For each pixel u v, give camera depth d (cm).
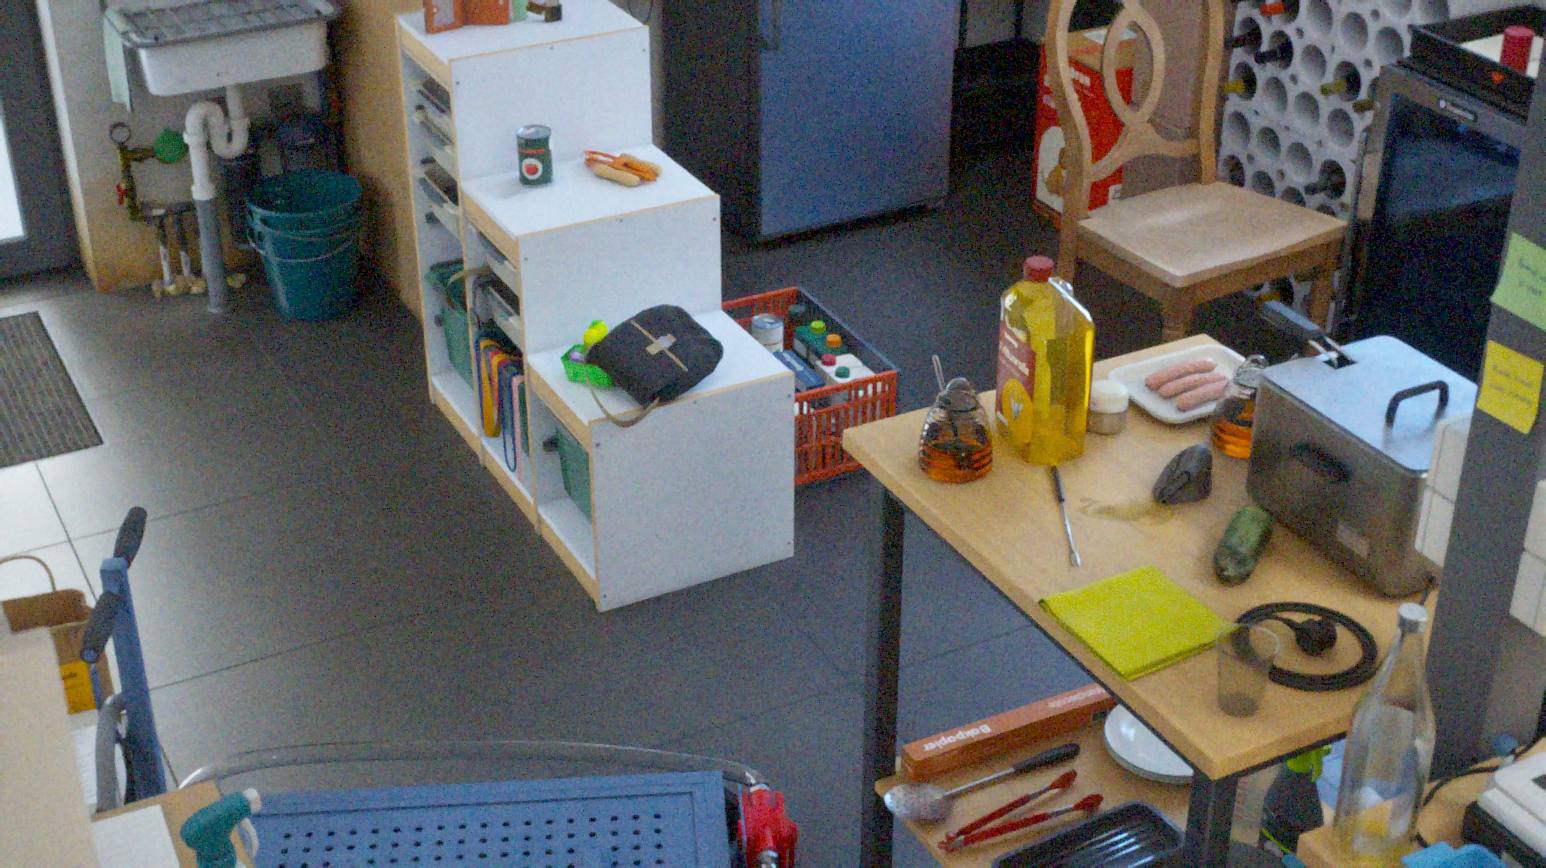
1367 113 486.9
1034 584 265.8
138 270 547.0
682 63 578.2
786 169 554.2
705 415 409.4
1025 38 638.1
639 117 447.9
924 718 389.1
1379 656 252.3
